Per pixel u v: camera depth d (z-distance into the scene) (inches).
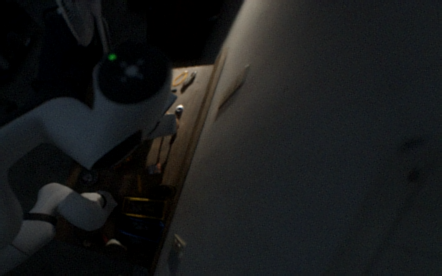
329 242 4.50
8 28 82.00
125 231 25.95
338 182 4.71
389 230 3.48
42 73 52.32
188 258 13.52
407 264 3.14
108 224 28.78
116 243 25.25
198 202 15.02
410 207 3.31
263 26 12.51
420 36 3.94
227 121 13.94
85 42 30.93
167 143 24.82
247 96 11.72
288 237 5.68
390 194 3.62
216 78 20.08
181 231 17.38
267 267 6.14
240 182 9.45
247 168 9.19
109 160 7.57
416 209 3.23
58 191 15.32
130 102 4.97
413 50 3.98
